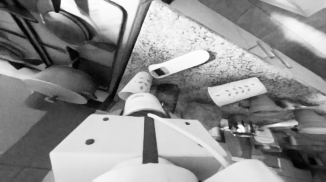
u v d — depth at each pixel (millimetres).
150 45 247
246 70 262
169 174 60
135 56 285
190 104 431
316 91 282
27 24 276
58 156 71
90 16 235
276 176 60
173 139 99
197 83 340
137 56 284
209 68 277
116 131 99
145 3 226
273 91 310
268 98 307
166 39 227
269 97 338
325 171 753
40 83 310
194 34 208
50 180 376
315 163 1099
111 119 117
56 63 421
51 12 221
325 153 815
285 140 878
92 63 381
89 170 79
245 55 227
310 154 911
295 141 863
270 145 480
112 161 78
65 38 273
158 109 170
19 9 235
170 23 198
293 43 887
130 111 162
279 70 247
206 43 219
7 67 467
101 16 231
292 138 882
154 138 96
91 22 244
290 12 724
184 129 117
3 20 285
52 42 325
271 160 864
